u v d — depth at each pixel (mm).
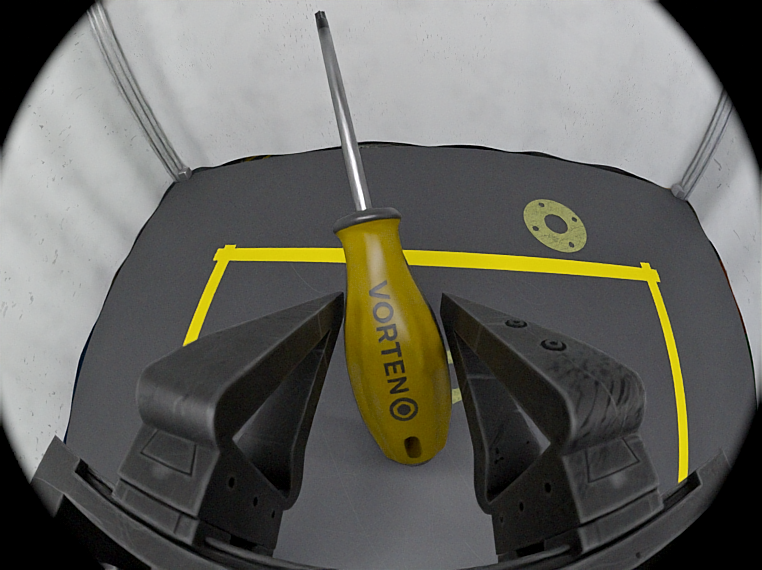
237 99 454
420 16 292
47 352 258
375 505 221
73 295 329
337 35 345
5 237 148
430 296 340
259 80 409
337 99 95
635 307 286
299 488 65
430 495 221
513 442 61
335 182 481
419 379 86
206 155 575
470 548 181
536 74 338
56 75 147
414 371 86
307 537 203
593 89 316
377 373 87
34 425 177
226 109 477
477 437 66
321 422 274
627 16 159
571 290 317
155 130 469
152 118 444
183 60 349
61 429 245
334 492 232
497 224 389
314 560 187
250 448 63
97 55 227
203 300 378
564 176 440
